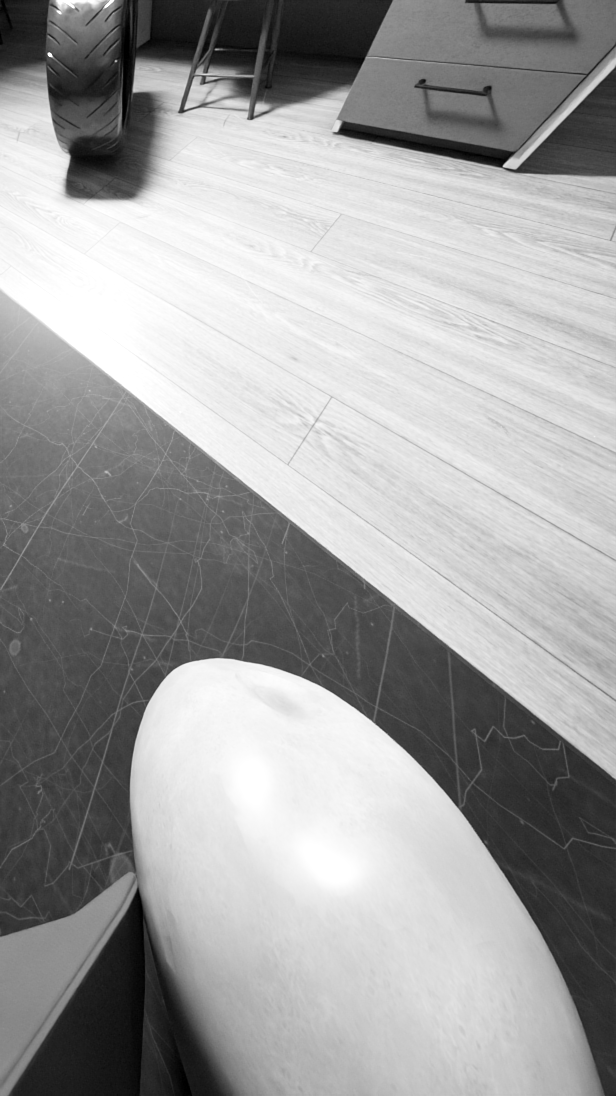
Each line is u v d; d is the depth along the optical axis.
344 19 1.509
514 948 0.055
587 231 0.878
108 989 0.062
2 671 0.126
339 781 0.068
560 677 0.502
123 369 0.925
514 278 0.848
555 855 0.085
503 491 0.630
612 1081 0.071
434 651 0.108
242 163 1.312
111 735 0.112
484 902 0.057
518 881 0.084
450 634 0.546
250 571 0.127
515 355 0.751
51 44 1.105
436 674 0.105
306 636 0.115
